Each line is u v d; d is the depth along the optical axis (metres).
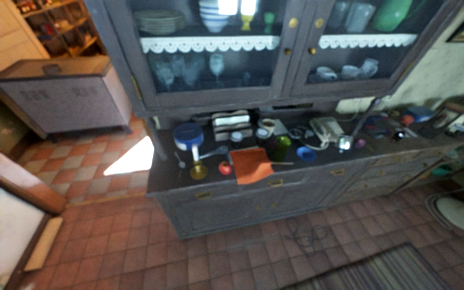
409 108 1.405
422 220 1.670
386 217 1.678
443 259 1.441
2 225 1.182
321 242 1.498
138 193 1.753
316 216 1.658
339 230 1.575
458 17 1.022
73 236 1.457
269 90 0.747
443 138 1.248
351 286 1.287
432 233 1.587
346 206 1.743
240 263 1.367
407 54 0.766
